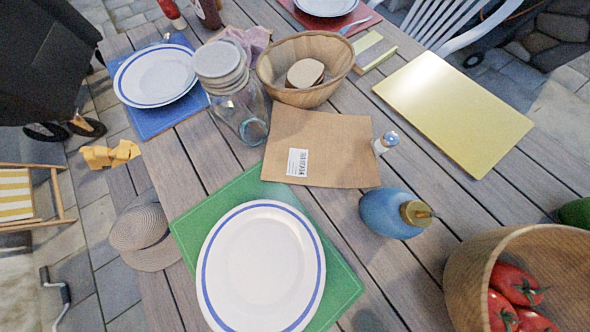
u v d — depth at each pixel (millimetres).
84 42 1071
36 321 814
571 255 199
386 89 370
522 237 214
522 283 201
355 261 261
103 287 872
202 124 351
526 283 199
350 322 235
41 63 856
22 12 812
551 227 174
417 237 272
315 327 229
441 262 259
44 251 934
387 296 246
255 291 240
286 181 298
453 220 280
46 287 875
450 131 332
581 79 1317
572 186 298
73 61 998
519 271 207
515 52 1397
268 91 310
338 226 279
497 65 1377
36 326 806
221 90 178
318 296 224
